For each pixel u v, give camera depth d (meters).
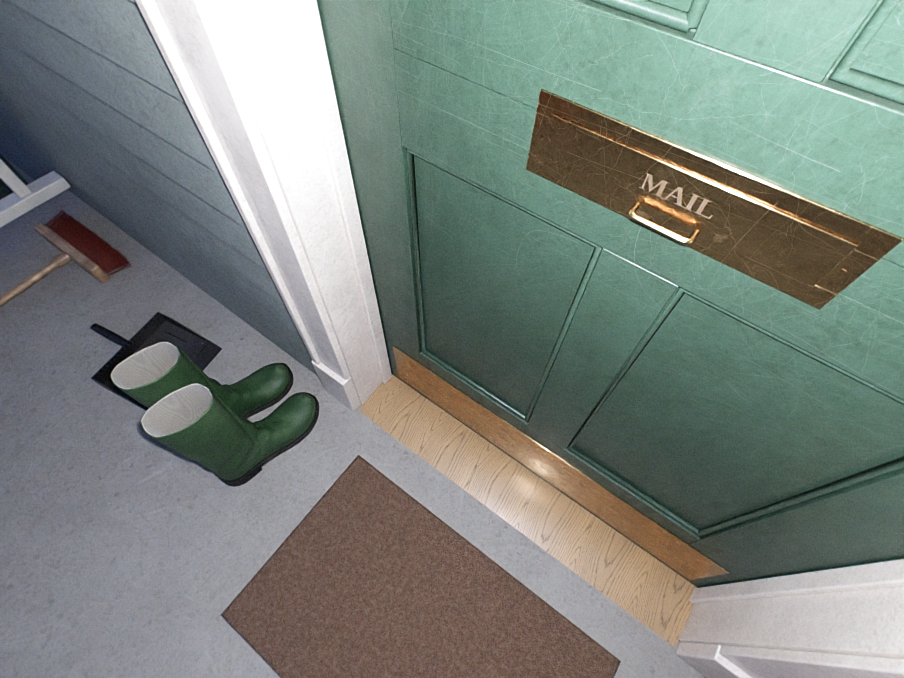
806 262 0.395
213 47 0.477
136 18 0.551
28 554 1.075
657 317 0.568
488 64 0.453
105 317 1.415
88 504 1.134
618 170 0.441
